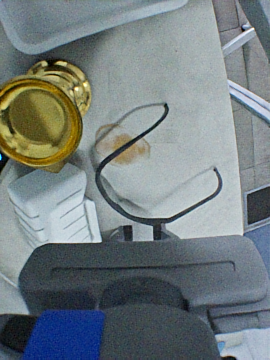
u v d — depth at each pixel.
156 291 0.153
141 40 0.287
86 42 0.282
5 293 0.538
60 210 0.325
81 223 0.369
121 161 0.389
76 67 0.294
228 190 0.448
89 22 0.240
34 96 0.226
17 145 0.249
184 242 0.204
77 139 0.239
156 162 0.397
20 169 0.381
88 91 0.313
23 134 0.248
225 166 0.414
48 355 0.087
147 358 0.082
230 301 0.145
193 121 0.360
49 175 0.330
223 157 0.403
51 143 0.258
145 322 0.100
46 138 0.254
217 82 0.326
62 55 0.289
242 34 0.957
